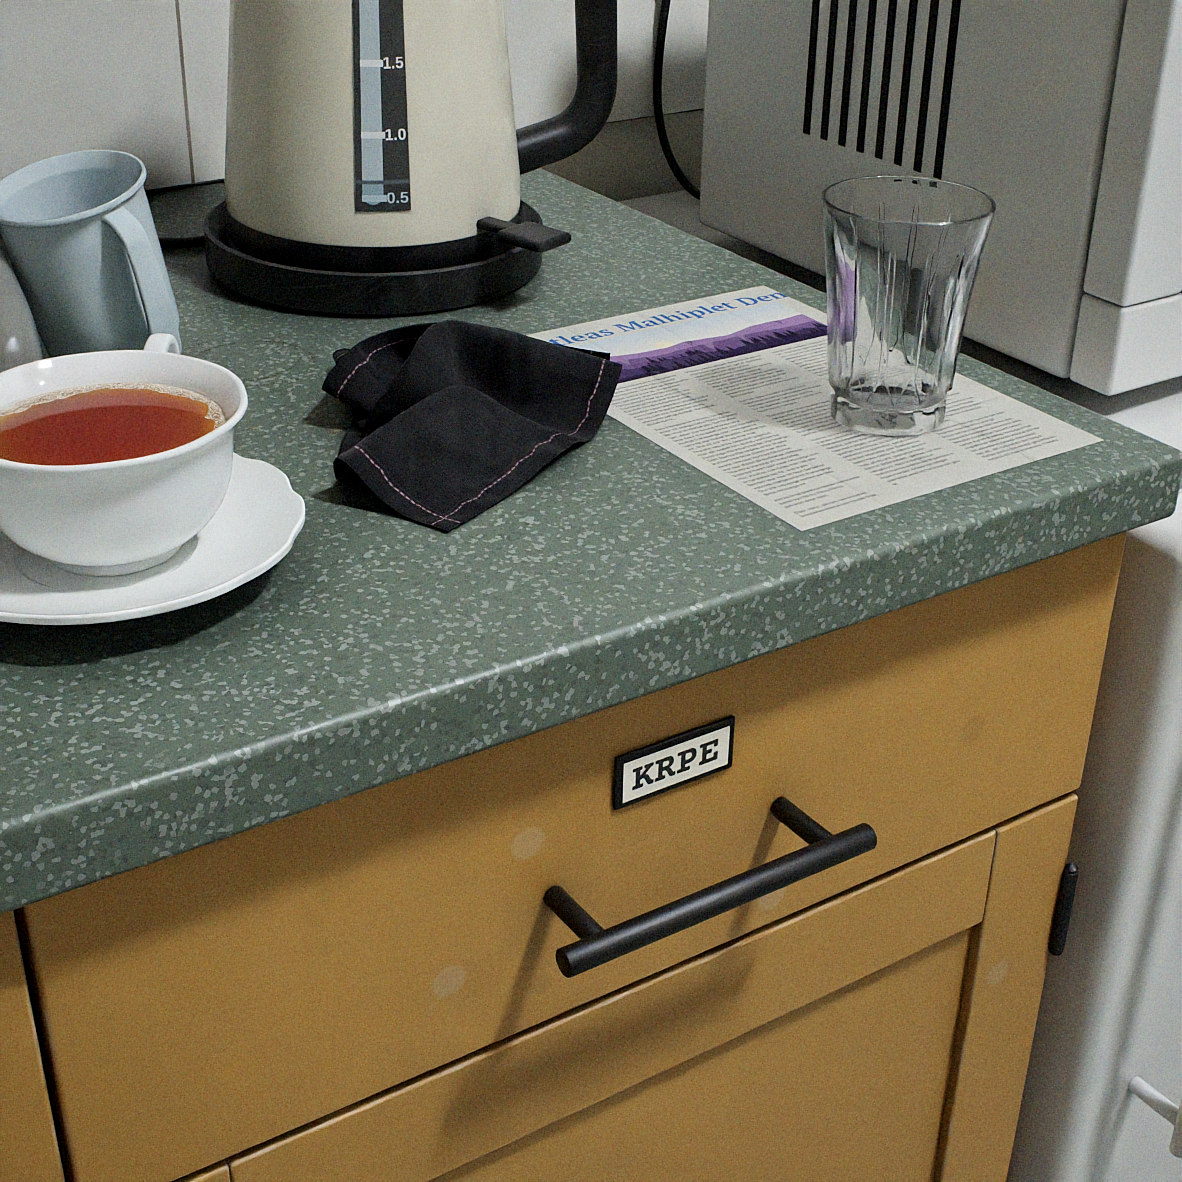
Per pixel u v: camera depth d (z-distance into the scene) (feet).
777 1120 2.735
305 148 2.792
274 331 2.811
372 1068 2.150
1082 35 2.774
